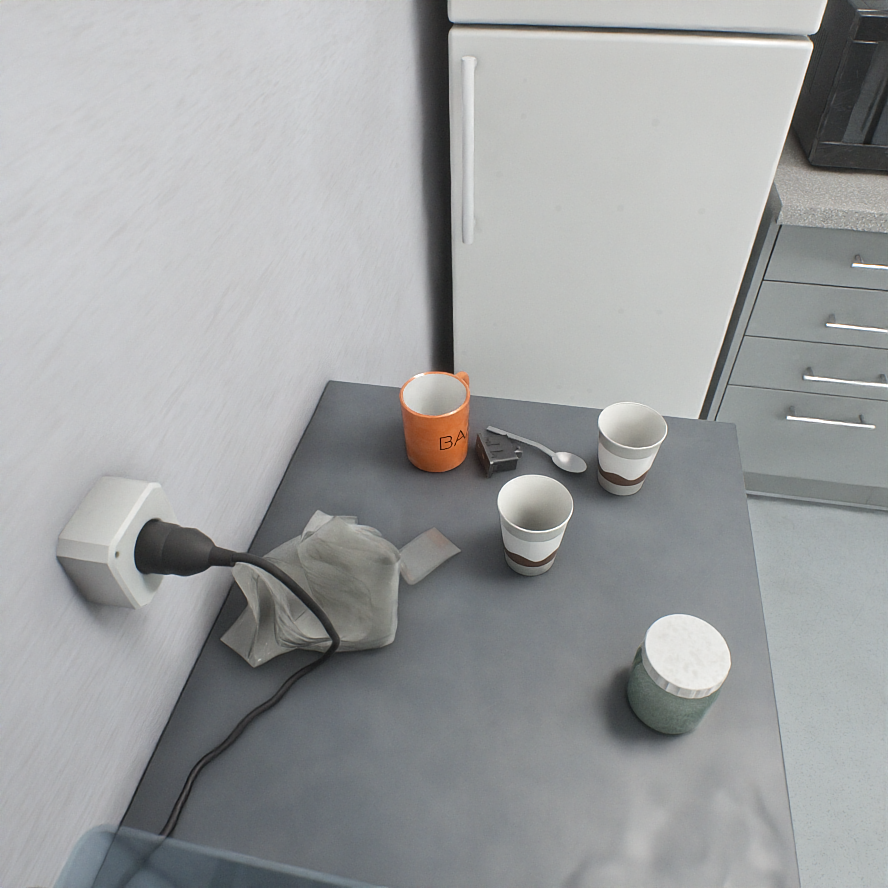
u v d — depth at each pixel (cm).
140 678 58.3
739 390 165.5
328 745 61.3
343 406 93.4
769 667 65.3
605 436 75.2
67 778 49.8
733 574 72.8
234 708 63.9
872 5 122.3
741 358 159.1
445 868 54.1
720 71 113.1
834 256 138.0
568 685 64.7
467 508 80.2
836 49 129.4
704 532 76.8
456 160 132.6
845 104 129.1
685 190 128.1
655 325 149.7
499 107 124.1
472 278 150.3
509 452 83.6
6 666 42.7
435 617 70.2
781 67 110.9
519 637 68.4
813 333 151.0
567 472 83.8
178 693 65.1
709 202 128.8
